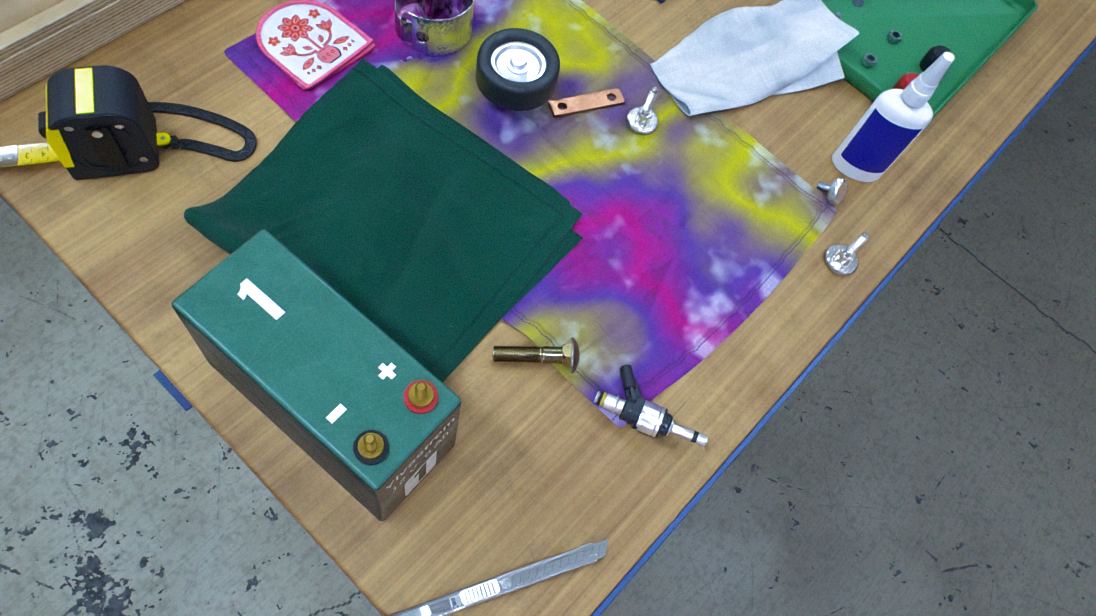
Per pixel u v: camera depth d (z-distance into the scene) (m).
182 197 0.548
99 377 1.390
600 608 0.474
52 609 1.235
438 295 0.537
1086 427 1.594
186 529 1.306
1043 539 1.485
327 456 0.426
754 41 0.640
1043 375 1.631
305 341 0.424
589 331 0.539
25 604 1.233
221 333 0.420
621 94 0.628
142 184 0.549
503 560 0.476
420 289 0.537
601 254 0.570
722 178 0.611
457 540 0.477
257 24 0.618
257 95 0.591
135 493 1.319
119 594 1.255
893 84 0.671
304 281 0.438
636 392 0.521
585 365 0.533
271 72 0.599
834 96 0.662
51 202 0.535
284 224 0.544
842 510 1.459
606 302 0.549
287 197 0.553
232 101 0.586
